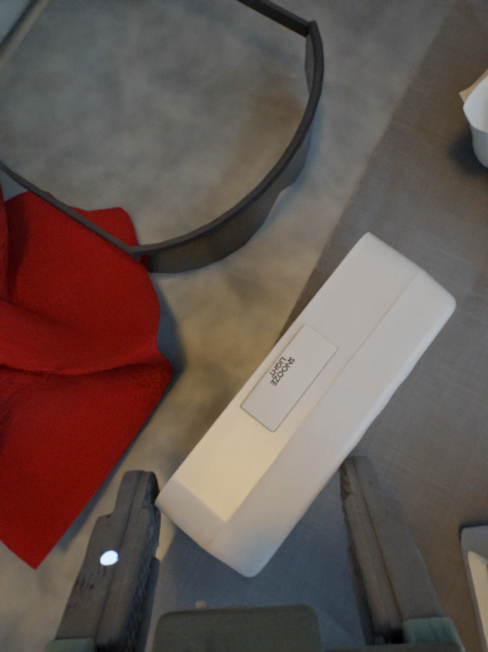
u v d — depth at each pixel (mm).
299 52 301
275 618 99
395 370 187
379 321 190
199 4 313
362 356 188
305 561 241
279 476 181
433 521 241
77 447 253
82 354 238
